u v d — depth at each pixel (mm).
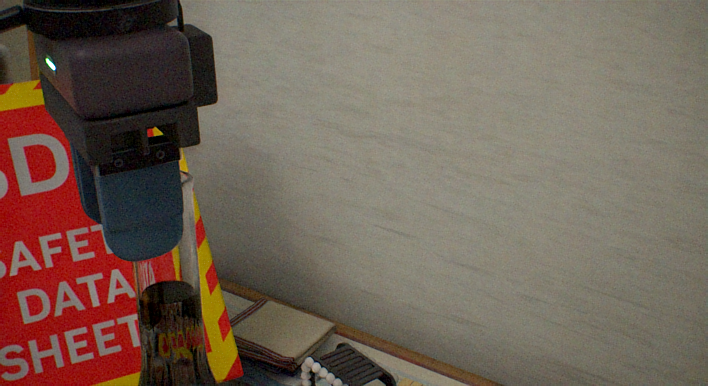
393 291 1019
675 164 808
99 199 444
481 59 873
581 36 815
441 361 995
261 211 1084
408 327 1024
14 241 813
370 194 992
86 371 808
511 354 964
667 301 854
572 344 922
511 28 847
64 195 838
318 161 1015
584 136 844
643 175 827
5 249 808
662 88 793
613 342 897
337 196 1017
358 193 1000
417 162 948
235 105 1052
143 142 422
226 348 857
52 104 465
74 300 819
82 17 406
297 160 1030
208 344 852
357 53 943
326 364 841
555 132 858
